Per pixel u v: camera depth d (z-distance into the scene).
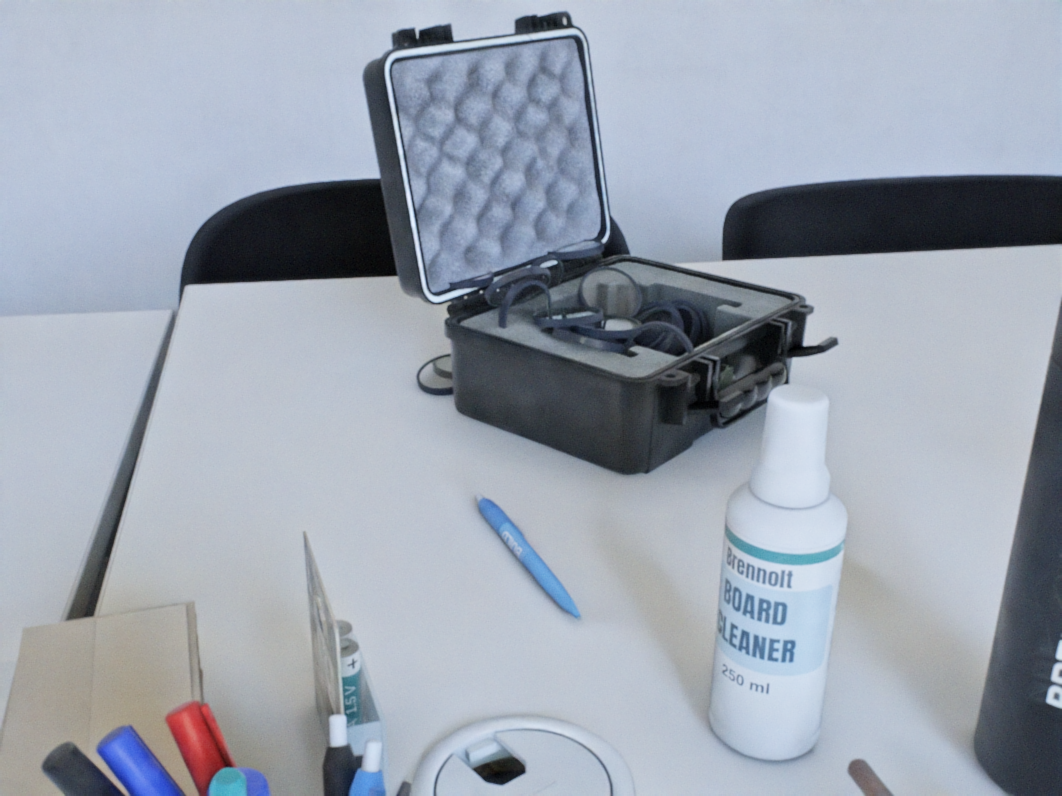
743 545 0.485
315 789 0.501
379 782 0.357
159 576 0.654
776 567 0.479
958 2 2.305
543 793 0.499
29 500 0.787
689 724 0.542
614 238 1.229
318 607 0.494
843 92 2.341
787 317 0.862
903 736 0.537
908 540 0.698
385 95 0.793
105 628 0.513
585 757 0.520
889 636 0.608
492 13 2.180
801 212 1.267
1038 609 0.466
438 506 0.730
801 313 0.858
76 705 0.466
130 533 0.697
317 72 2.175
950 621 0.622
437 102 0.840
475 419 0.846
